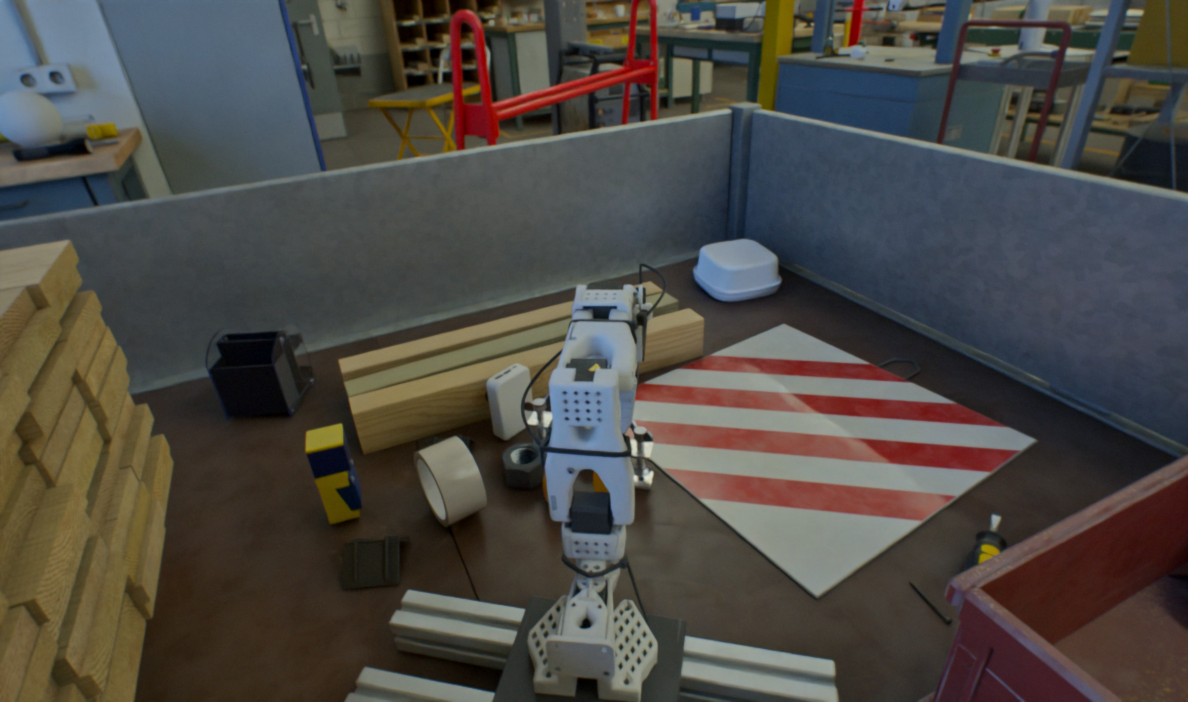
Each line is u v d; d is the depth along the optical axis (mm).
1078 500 737
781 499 763
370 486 833
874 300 1169
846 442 847
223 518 797
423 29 7349
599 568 540
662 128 1300
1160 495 522
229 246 1060
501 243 1260
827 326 1129
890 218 1092
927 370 989
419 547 736
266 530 774
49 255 605
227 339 981
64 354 552
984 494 754
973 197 948
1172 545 596
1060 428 850
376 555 695
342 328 1199
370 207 1128
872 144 1087
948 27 2777
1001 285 943
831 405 920
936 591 643
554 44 3954
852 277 1203
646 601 653
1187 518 579
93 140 1842
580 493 541
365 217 1131
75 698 432
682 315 1047
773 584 662
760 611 635
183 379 1095
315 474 729
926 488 764
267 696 588
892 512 734
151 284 1036
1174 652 561
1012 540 693
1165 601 605
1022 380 946
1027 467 789
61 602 445
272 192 1053
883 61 3028
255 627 654
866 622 617
